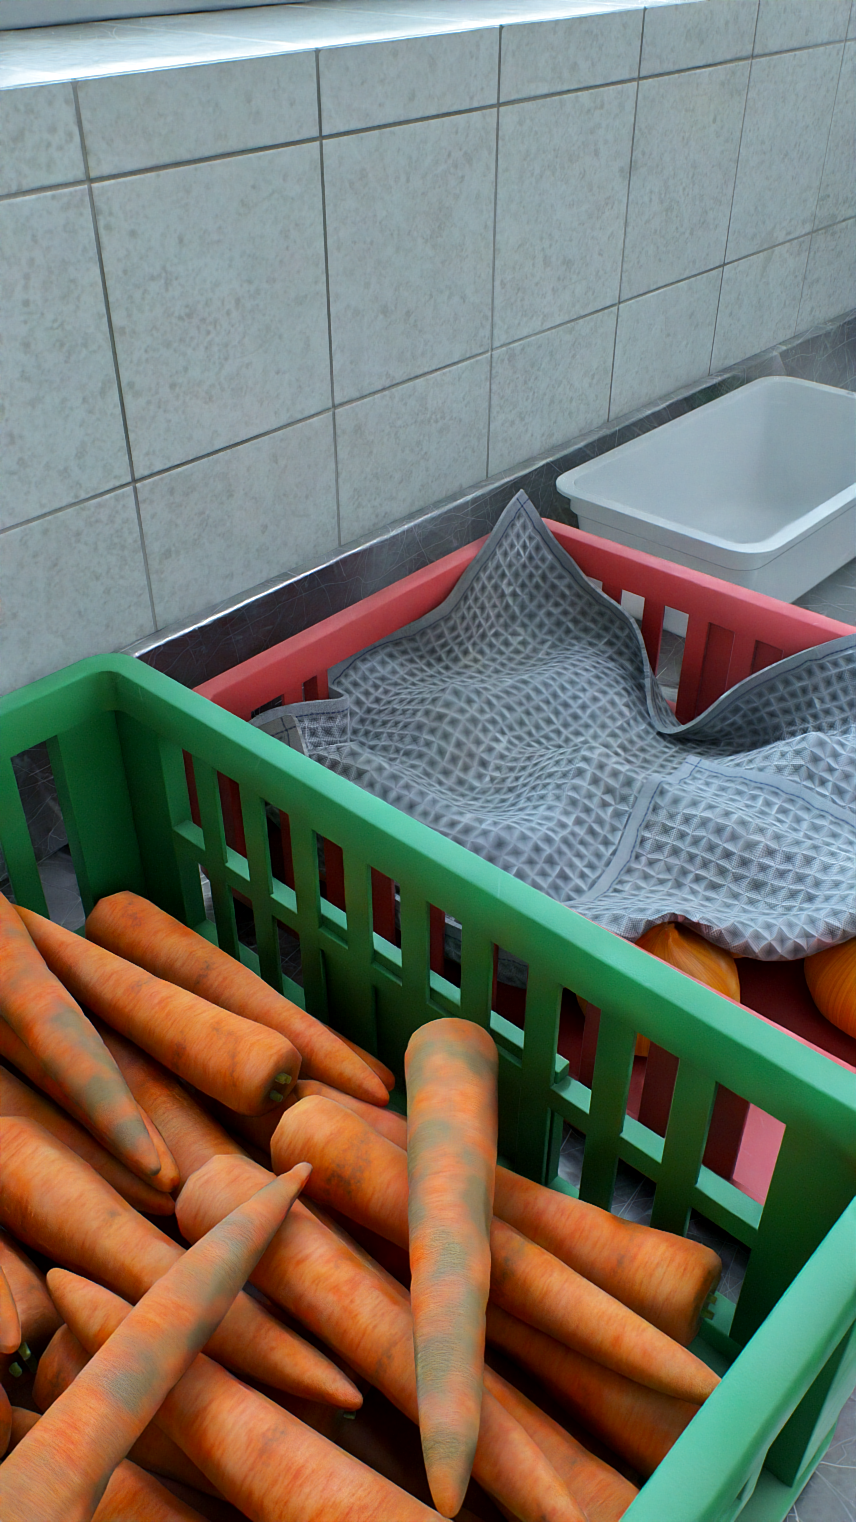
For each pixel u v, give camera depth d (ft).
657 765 2.312
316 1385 1.215
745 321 3.600
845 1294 1.000
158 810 1.892
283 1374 1.228
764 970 1.997
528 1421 1.218
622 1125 1.422
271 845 2.258
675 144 2.999
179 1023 1.536
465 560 2.421
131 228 2.000
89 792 1.870
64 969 1.636
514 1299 1.269
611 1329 1.222
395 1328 1.208
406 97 2.315
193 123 2.006
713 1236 1.660
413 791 2.020
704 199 3.188
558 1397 1.289
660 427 3.157
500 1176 1.415
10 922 1.620
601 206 2.883
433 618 2.384
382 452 2.664
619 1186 1.724
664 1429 1.213
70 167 1.881
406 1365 1.180
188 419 2.241
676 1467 0.892
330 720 2.213
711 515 3.387
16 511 2.054
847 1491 1.399
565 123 2.674
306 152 2.196
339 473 2.594
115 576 2.262
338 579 2.596
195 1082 1.512
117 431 2.138
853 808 2.060
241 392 2.308
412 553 2.745
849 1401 1.481
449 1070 1.367
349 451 2.587
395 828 1.486
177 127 1.988
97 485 2.152
